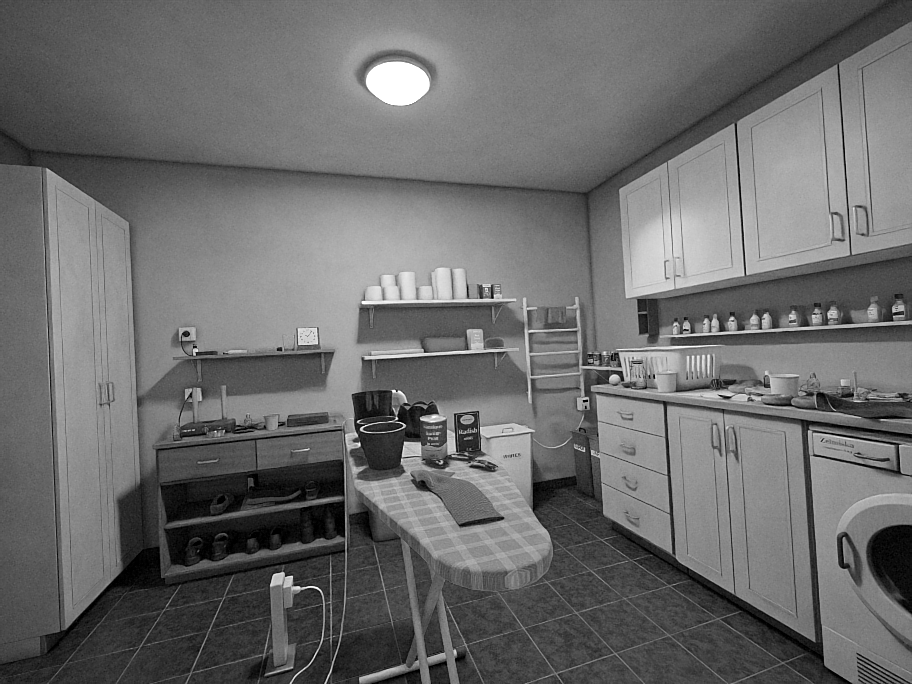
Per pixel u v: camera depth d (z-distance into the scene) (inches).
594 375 136.61
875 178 56.21
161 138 90.48
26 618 66.28
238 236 105.09
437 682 56.96
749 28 67.33
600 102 85.92
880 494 48.25
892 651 48.42
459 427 45.52
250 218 106.07
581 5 60.89
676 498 77.91
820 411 54.02
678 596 72.94
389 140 96.64
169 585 85.74
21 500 66.53
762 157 70.42
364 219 114.98
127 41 62.99
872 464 49.19
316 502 94.53
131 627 72.63
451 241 122.65
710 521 71.04
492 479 36.06
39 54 64.62
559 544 94.18
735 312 89.68
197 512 92.28
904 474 46.85
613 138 101.54
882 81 55.04
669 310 106.94
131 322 95.90
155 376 98.66
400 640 65.65
